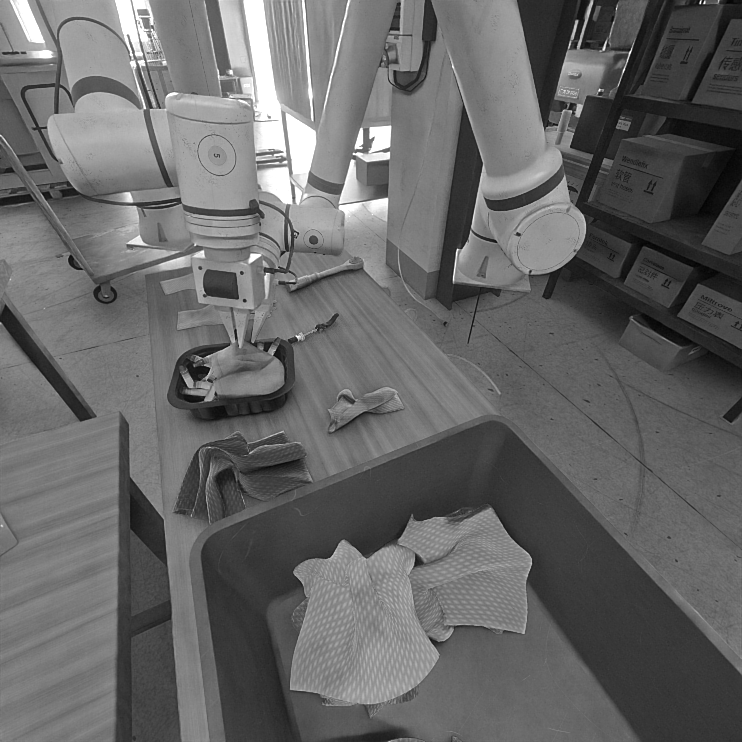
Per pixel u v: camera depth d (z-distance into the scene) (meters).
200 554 0.368
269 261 0.785
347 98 0.760
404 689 0.361
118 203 0.554
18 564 0.473
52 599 0.445
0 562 0.475
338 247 0.832
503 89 0.633
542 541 0.466
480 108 0.665
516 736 0.395
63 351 2.092
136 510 0.705
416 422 0.707
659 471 1.552
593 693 0.420
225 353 0.628
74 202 3.778
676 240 1.725
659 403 1.828
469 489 0.557
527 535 0.488
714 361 2.055
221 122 0.437
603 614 0.406
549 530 0.454
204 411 0.685
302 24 2.316
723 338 1.705
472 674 0.432
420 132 2.015
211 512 0.552
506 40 0.593
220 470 0.549
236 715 0.302
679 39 1.570
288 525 0.427
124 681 0.405
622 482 1.514
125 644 0.431
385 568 0.443
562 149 2.602
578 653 0.444
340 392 0.727
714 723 0.326
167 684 1.049
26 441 0.611
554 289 2.598
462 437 0.486
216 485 0.580
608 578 0.394
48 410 1.777
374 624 0.387
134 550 1.312
